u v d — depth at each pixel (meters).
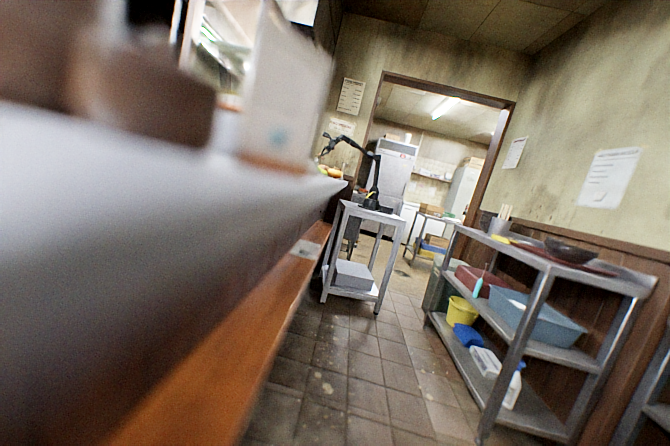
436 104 3.587
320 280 2.245
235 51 0.982
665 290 0.868
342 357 1.350
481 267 1.964
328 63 0.322
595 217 1.177
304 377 1.158
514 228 1.707
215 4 1.030
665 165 0.962
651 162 1.011
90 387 0.219
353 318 1.763
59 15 0.230
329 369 1.244
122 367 0.251
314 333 1.490
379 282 2.561
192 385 0.338
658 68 1.078
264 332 0.477
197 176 0.108
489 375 1.244
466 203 4.670
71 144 0.106
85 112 0.173
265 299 0.590
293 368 1.193
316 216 1.635
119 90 0.169
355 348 1.451
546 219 1.459
